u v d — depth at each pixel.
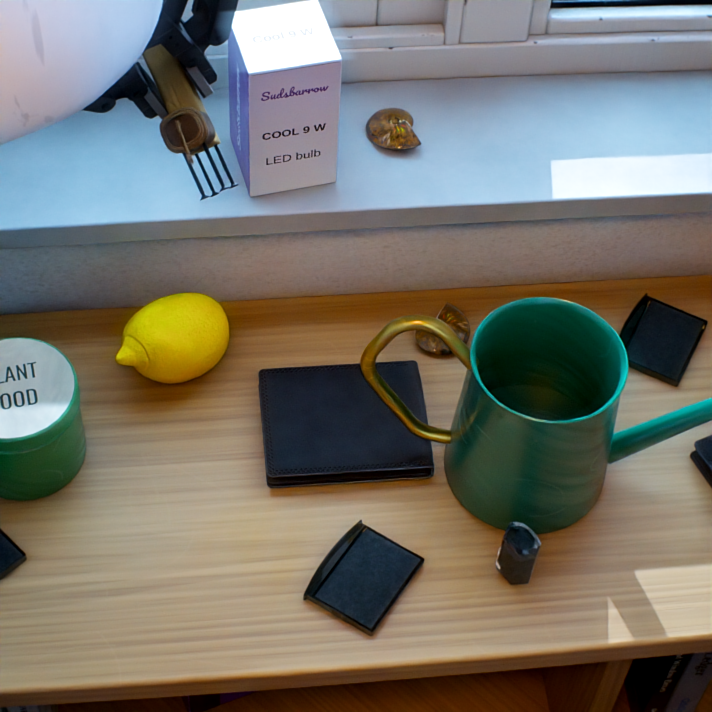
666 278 1.193
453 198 1.087
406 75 1.158
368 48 1.135
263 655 0.988
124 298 1.173
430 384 1.123
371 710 1.278
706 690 1.297
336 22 1.131
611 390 1.023
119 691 0.978
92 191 1.080
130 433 1.088
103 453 1.077
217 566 1.026
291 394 1.093
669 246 1.190
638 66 1.173
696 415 1.012
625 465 1.086
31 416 1.002
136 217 1.067
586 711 1.151
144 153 1.104
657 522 1.058
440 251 1.168
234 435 1.091
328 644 0.995
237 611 1.007
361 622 0.999
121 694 0.982
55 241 1.071
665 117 1.146
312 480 1.066
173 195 1.080
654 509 1.065
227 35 0.845
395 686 1.292
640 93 1.161
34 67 0.528
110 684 0.972
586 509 1.051
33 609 1.002
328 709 1.277
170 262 1.147
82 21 0.543
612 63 1.168
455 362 1.136
